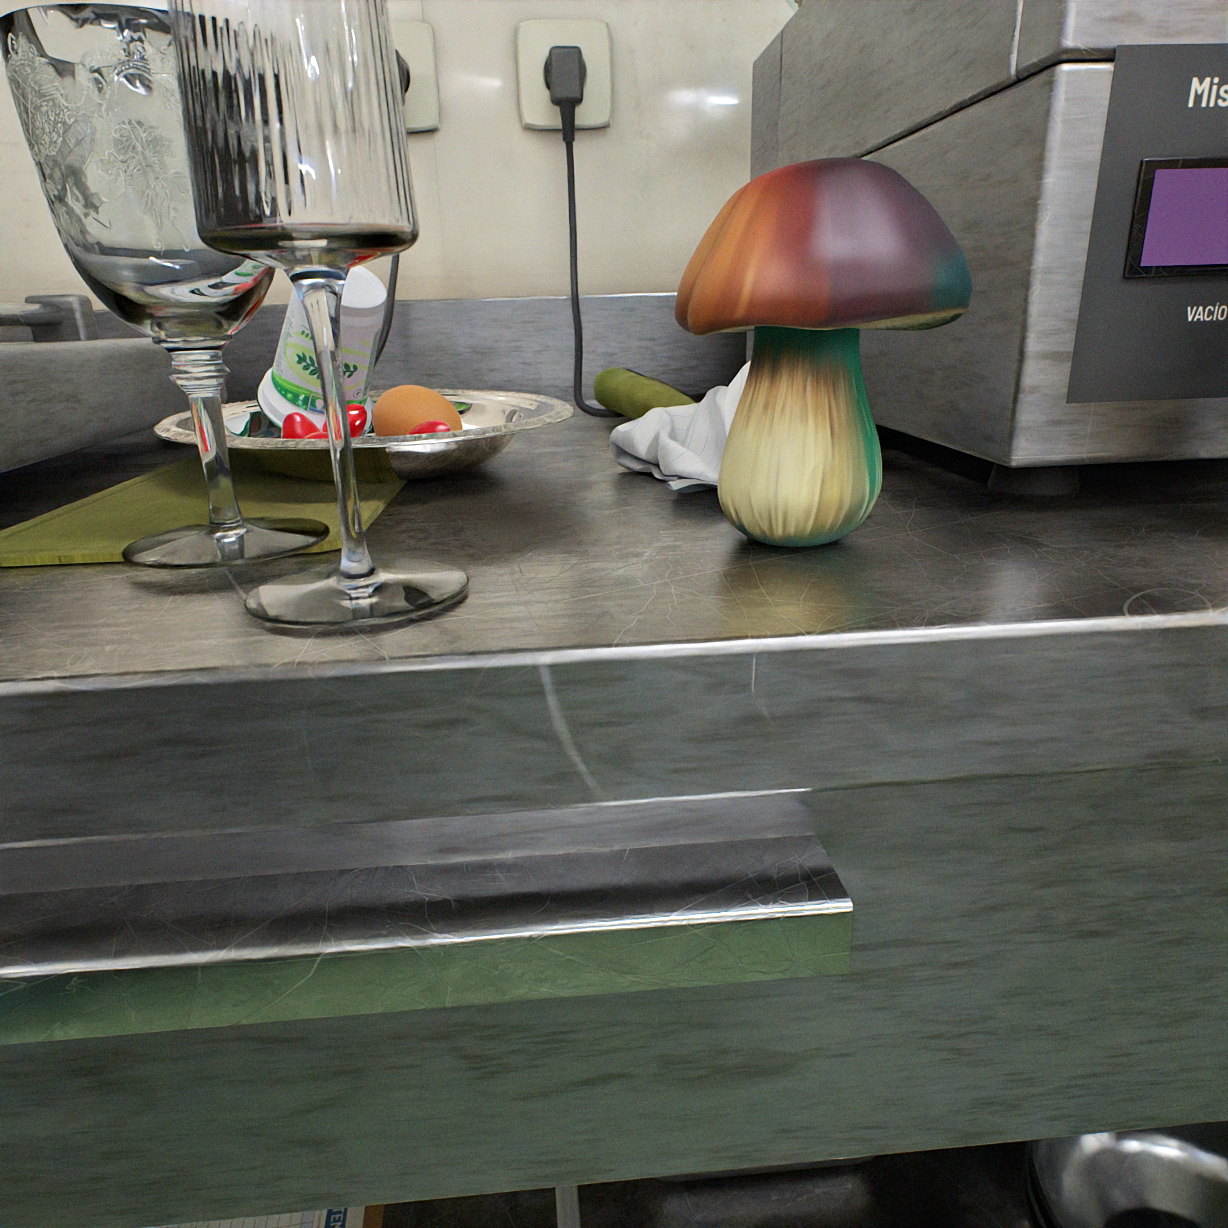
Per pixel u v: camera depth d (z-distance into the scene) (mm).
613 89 804
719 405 418
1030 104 312
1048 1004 299
